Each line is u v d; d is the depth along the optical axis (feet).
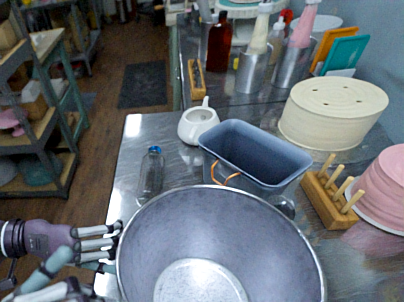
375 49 2.601
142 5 16.132
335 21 2.951
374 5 2.604
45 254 1.227
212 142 1.904
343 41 2.481
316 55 2.802
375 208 1.610
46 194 6.369
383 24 2.498
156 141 2.603
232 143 1.986
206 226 1.442
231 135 1.948
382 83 2.523
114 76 10.909
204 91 2.891
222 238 1.452
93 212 6.020
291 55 2.592
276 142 1.681
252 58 2.612
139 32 14.244
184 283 1.581
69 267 5.155
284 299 1.080
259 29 2.472
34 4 9.419
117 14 15.610
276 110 2.544
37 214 6.283
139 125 2.848
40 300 0.710
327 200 1.672
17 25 4.680
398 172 1.491
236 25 3.787
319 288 0.869
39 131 5.314
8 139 5.310
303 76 2.950
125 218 2.015
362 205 1.691
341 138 1.966
